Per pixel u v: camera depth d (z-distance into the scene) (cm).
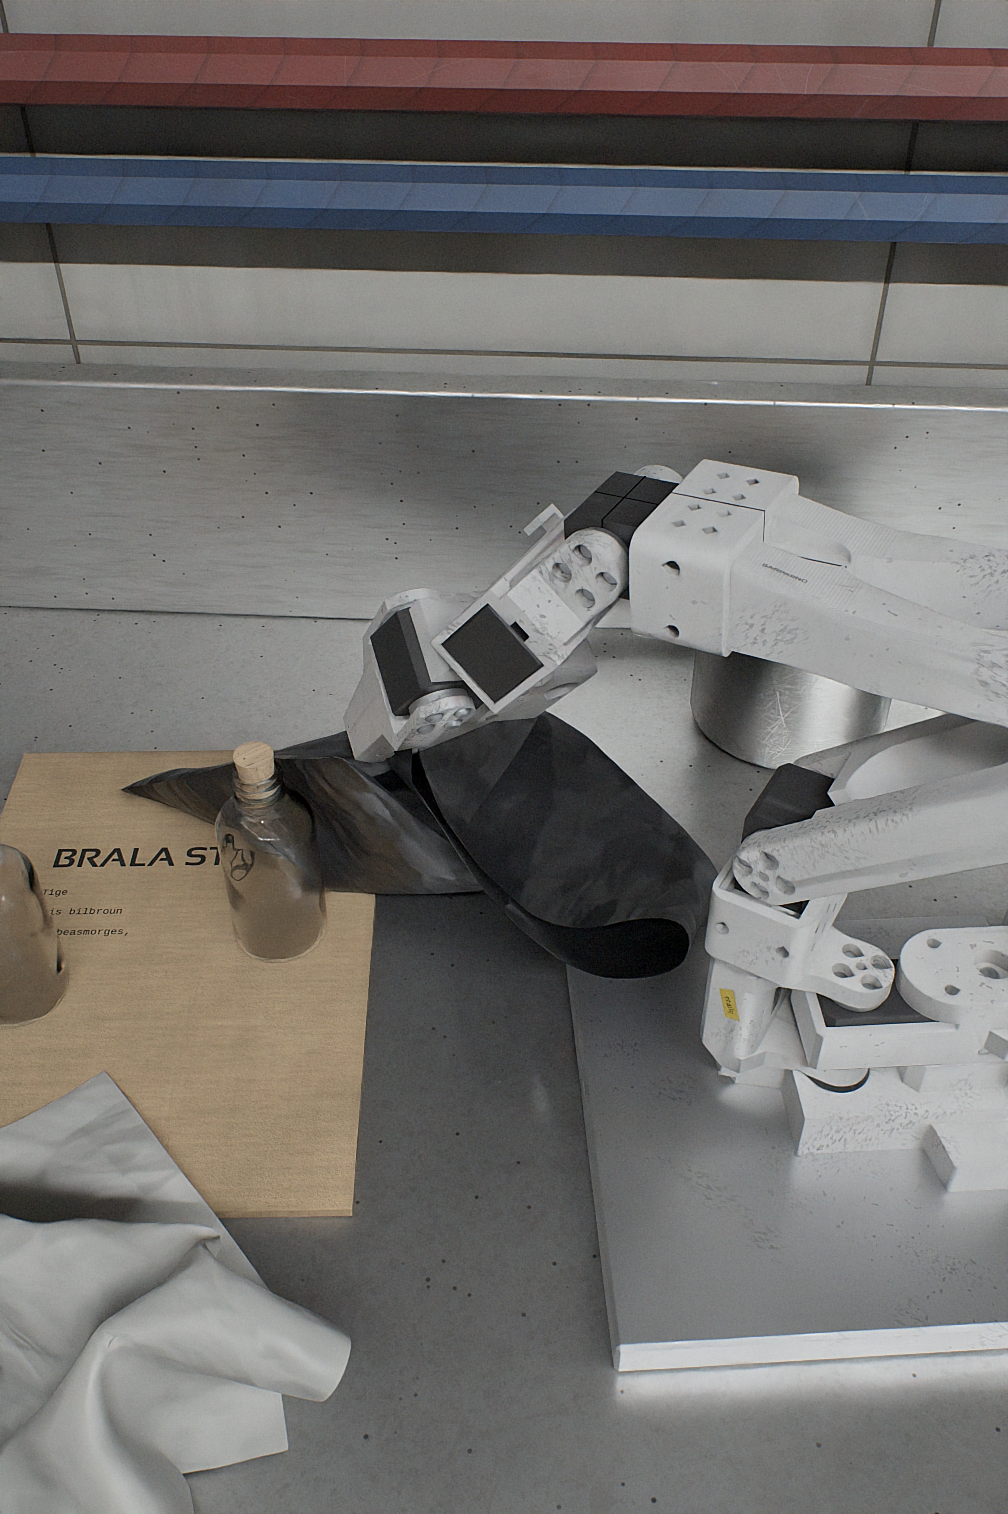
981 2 56.9
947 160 61.0
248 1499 41.8
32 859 61.9
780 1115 50.2
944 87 55.2
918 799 37.7
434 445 69.3
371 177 59.5
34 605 77.5
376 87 56.5
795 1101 48.9
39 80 57.1
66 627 76.3
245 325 68.2
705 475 39.4
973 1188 47.8
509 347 68.1
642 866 55.9
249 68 56.5
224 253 65.9
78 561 75.3
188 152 62.9
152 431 69.8
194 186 59.9
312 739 69.0
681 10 57.8
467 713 44.6
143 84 57.0
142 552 74.7
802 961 43.6
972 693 34.4
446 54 56.0
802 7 57.4
